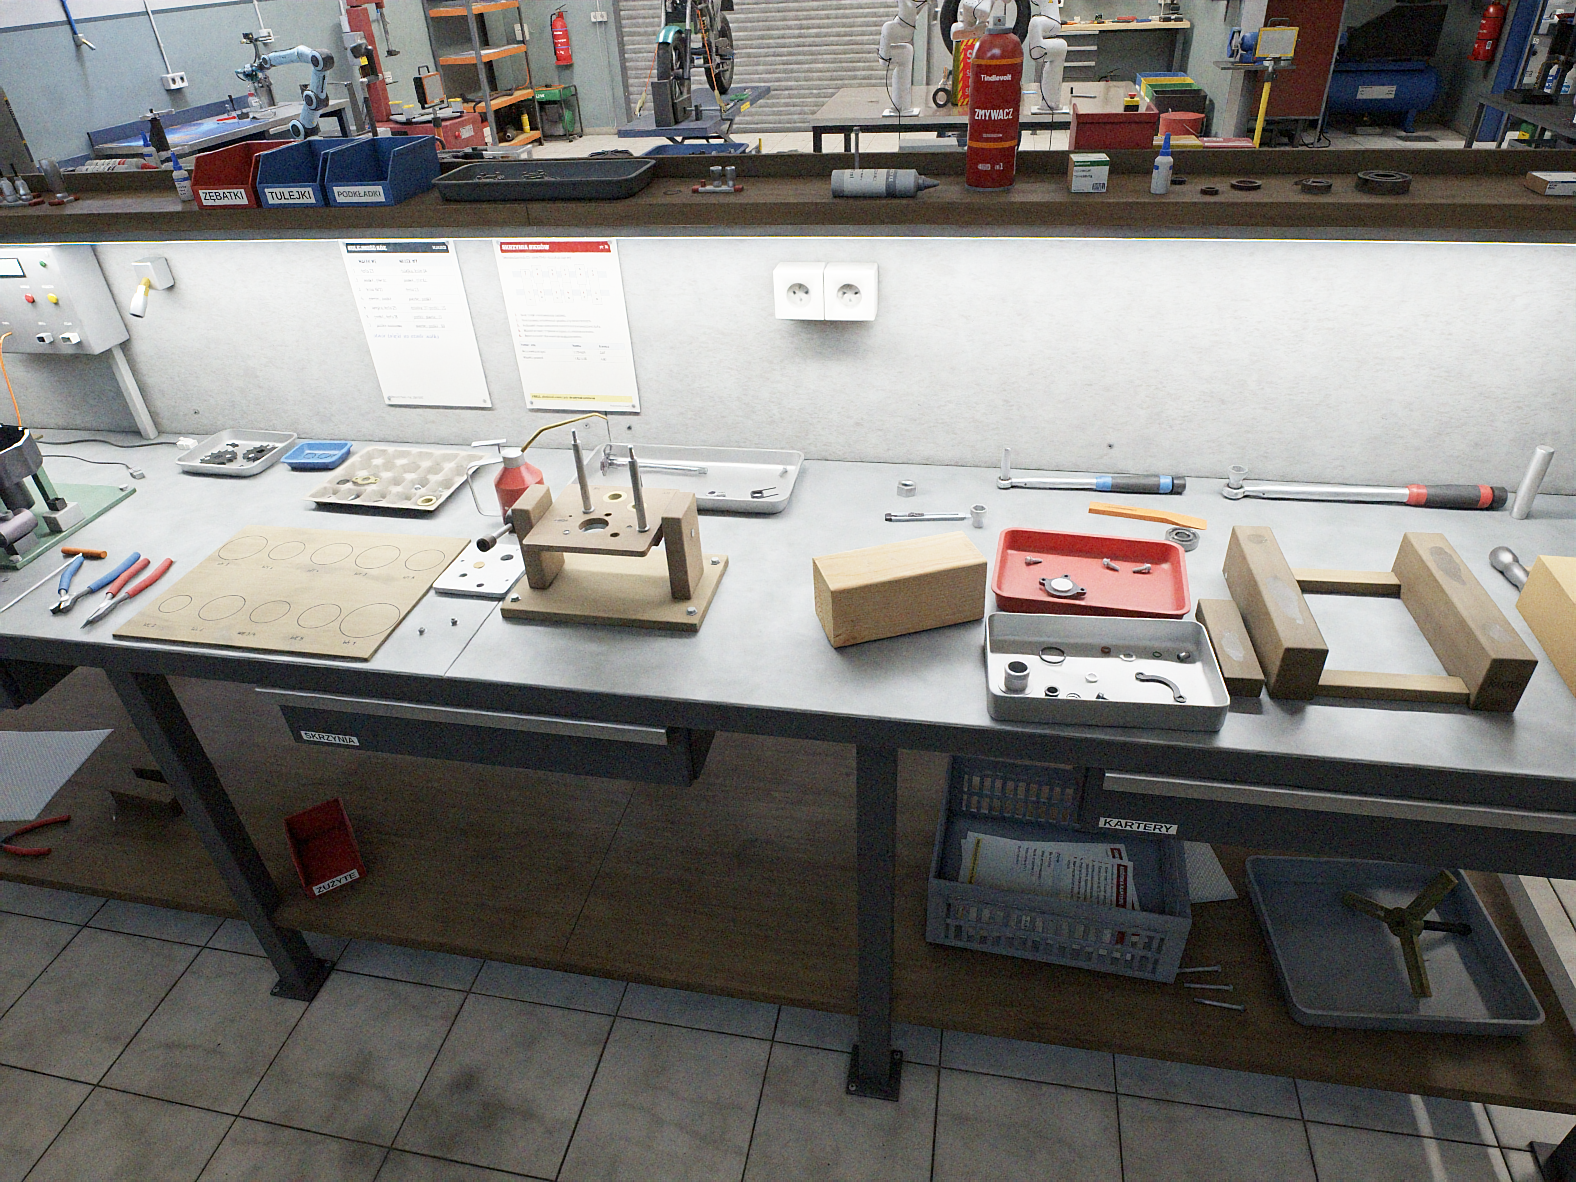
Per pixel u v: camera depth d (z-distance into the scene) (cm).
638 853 184.3
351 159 144.4
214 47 619.8
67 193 164.4
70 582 145.7
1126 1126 158.9
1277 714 108.8
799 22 922.3
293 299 168.6
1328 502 146.8
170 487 171.0
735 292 152.7
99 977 192.0
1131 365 147.1
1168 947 150.0
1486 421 141.3
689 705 116.5
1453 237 116.5
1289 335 140.1
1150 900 167.4
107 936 200.2
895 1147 158.2
